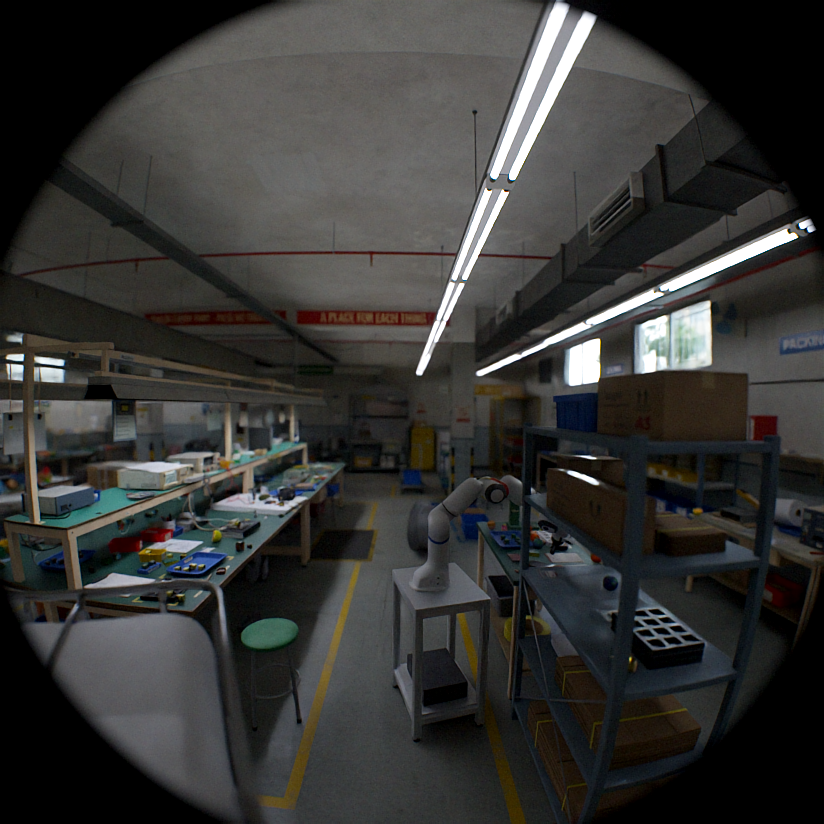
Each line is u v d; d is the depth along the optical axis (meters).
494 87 1.842
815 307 2.574
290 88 1.837
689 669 1.059
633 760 1.073
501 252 4.128
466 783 1.535
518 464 9.622
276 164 2.538
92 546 2.316
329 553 4.387
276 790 1.451
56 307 2.909
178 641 0.817
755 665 2.108
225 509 3.393
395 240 3.866
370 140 2.314
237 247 3.962
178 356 4.896
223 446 10.450
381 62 1.686
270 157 2.452
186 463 3.091
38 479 4.229
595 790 1.000
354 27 1.163
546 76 0.971
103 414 8.332
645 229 2.000
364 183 2.822
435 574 1.962
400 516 5.954
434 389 10.534
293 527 5.335
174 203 2.964
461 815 1.362
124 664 0.692
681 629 1.194
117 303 5.869
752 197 1.513
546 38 0.799
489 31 1.174
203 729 0.602
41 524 1.645
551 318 4.197
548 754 1.465
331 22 1.131
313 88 1.849
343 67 1.712
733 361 3.581
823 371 2.515
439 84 1.837
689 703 1.905
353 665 2.417
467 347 6.346
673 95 1.704
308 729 1.848
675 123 1.938
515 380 10.540
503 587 3.051
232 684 0.633
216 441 10.440
